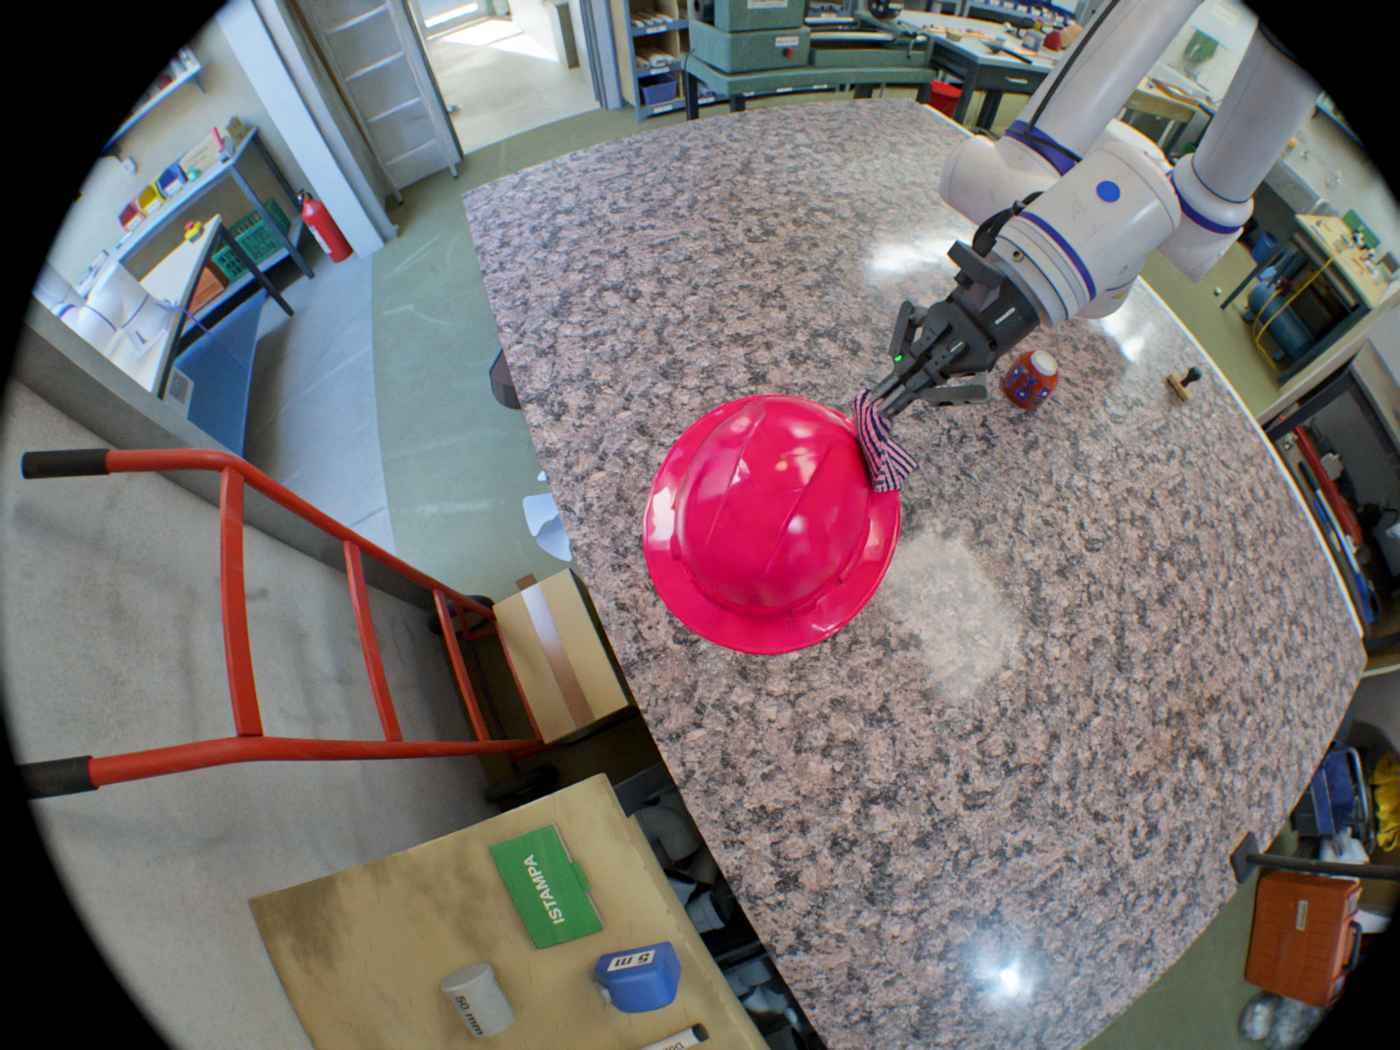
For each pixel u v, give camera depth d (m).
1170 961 0.391
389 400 1.586
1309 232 1.171
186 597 0.457
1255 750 0.484
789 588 0.474
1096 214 0.273
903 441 0.637
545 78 2.690
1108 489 0.622
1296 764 0.468
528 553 1.390
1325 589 0.569
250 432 1.567
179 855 0.285
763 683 0.536
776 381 0.665
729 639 0.544
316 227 1.674
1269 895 0.902
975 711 0.523
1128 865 0.449
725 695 0.531
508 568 1.375
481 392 1.584
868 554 0.554
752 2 0.935
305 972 0.322
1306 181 1.629
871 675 0.538
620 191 0.833
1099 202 0.268
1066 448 0.642
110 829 0.212
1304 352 1.623
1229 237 0.490
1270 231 2.189
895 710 0.525
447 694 1.201
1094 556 0.587
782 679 0.537
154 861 0.248
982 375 0.388
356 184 1.590
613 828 0.409
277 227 1.535
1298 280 1.957
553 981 0.353
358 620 0.586
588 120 2.320
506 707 1.246
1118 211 0.263
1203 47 1.629
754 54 1.115
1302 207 1.603
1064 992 0.396
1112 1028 0.875
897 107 1.024
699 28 1.102
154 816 0.277
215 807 0.374
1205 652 0.539
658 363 0.675
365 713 0.813
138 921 0.189
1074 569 0.580
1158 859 0.447
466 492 1.455
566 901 0.370
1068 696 0.526
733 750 0.512
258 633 0.596
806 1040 0.921
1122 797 0.480
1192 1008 0.848
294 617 0.709
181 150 1.057
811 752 0.511
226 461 0.389
